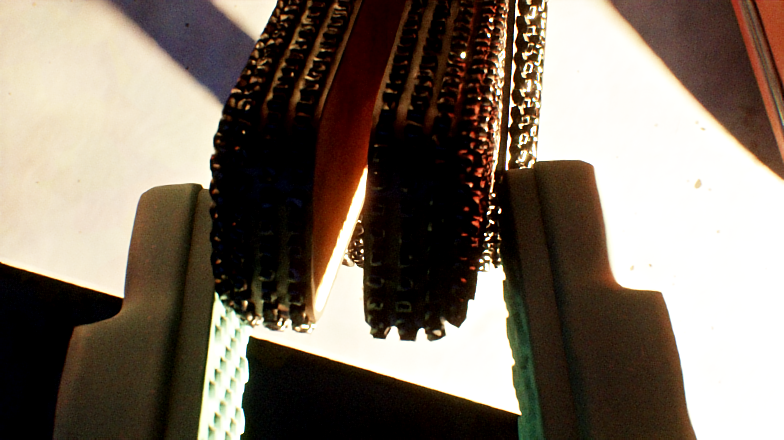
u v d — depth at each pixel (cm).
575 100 44.4
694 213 44.3
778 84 38.9
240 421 17.4
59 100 45.3
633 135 44.4
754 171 44.2
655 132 44.3
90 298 130.8
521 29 21.2
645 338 15.3
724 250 44.3
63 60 45.2
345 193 18.0
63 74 45.3
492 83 17.2
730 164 44.2
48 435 131.4
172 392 15.3
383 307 15.9
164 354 15.6
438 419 129.2
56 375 131.2
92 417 15.0
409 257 15.5
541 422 14.6
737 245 44.3
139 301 16.4
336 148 17.0
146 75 45.1
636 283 44.5
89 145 45.3
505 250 17.7
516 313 16.7
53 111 45.3
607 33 44.3
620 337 15.4
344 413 129.9
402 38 17.0
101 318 130.8
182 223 17.4
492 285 44.8
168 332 15.9
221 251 15.9
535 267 16.5
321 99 15.8
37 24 45.2
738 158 44.2
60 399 15.3
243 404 130.4
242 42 44.9
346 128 17.7
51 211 45.4
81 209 45.4
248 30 44.9
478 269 16.9
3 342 131.3
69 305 131.0
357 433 129.9
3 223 45.5
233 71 45.0
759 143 44.2
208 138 45.1
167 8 45.0
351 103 18.0
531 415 15.1
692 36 44.2
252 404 130.3
